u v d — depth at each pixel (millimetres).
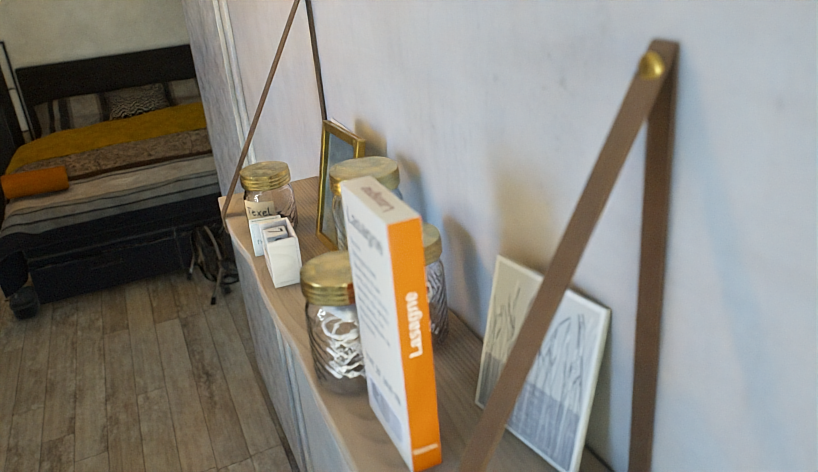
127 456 2810
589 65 491
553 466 594
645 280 484
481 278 747
